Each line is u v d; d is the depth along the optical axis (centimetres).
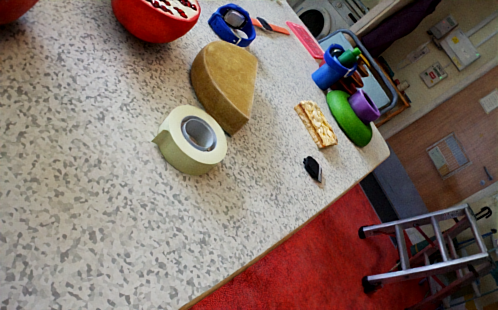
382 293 180.4
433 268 147.1
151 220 17.7
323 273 148.0
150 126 21.8
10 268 10.5
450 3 228.8
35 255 11.7
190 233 19.2
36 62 16.9
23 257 11.2
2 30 15.7
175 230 18.5
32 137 14.5
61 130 16.1
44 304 10.8
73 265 12.8
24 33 17.0
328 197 35.9
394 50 267.8
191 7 25.5
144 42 26.7
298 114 42.7
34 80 16.2
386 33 214.8
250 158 28.8
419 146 265.9
